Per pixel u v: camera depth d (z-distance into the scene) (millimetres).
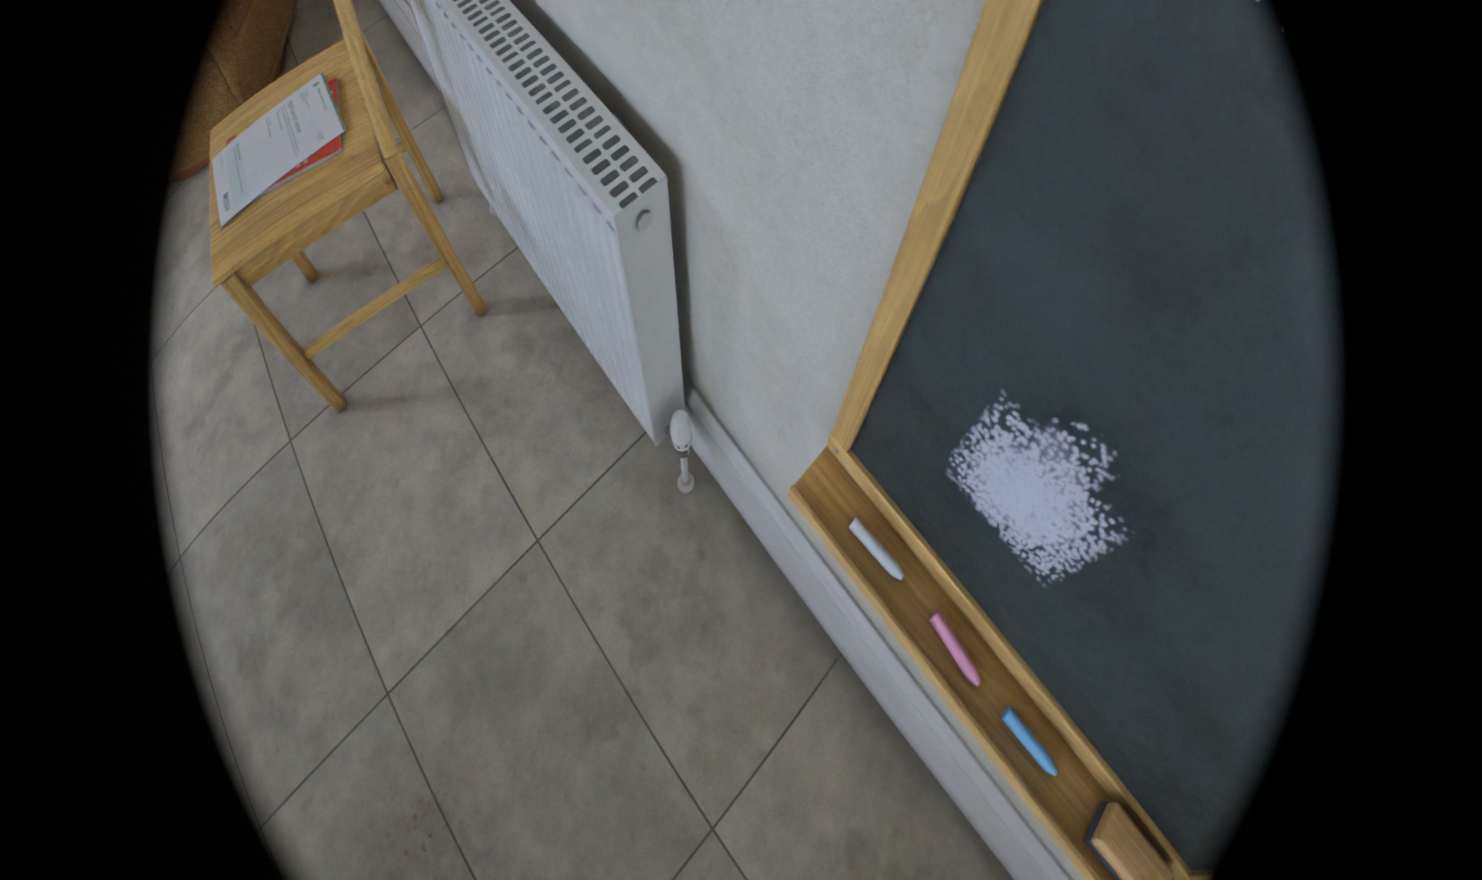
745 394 906
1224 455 297
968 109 327
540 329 1374
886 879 953
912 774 1028
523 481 1215
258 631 1029
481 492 1197
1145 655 428
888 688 985
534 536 1168
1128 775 524
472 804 955
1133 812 532
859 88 413
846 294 553
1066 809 554
